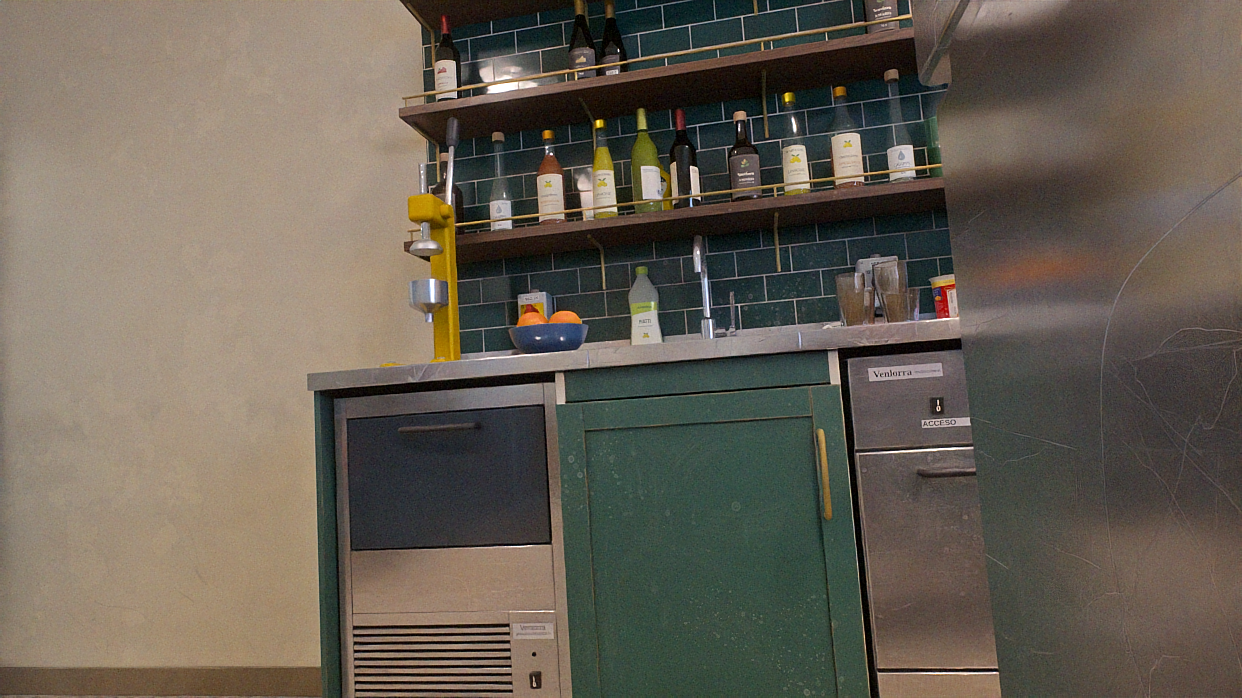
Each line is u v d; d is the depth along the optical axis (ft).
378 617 4.867
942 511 4.203
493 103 6.258
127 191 7.752
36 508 7.651
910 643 4.179
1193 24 0.300
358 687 4.855
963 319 0.699
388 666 4.895
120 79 7.887
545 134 6.455
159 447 7.422
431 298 5.464
